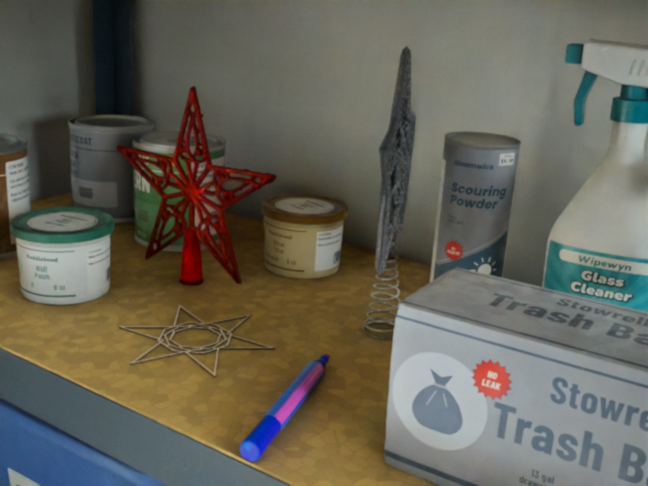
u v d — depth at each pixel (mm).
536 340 456
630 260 663
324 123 997
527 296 523
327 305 794
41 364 641
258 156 1070
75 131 991
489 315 488
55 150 1181
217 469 544
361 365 671
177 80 1123
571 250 686
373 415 594
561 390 453
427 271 908
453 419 495
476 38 860
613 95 792
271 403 602
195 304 777
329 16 958
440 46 886
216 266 883
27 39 1102
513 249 890
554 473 467
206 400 601
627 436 438
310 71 992
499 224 759
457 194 753
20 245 748
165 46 1122
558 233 696
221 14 1052
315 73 988
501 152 734
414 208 951
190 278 822
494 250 766
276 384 631
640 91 644
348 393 624
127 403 590
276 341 707
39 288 751
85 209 812
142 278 835
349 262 922
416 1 890
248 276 859
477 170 738
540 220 865
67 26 1151
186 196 807
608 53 646
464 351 480
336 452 544
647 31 762
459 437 495
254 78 1044
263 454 536
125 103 1162
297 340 711
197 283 824
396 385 512
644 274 663
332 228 855
